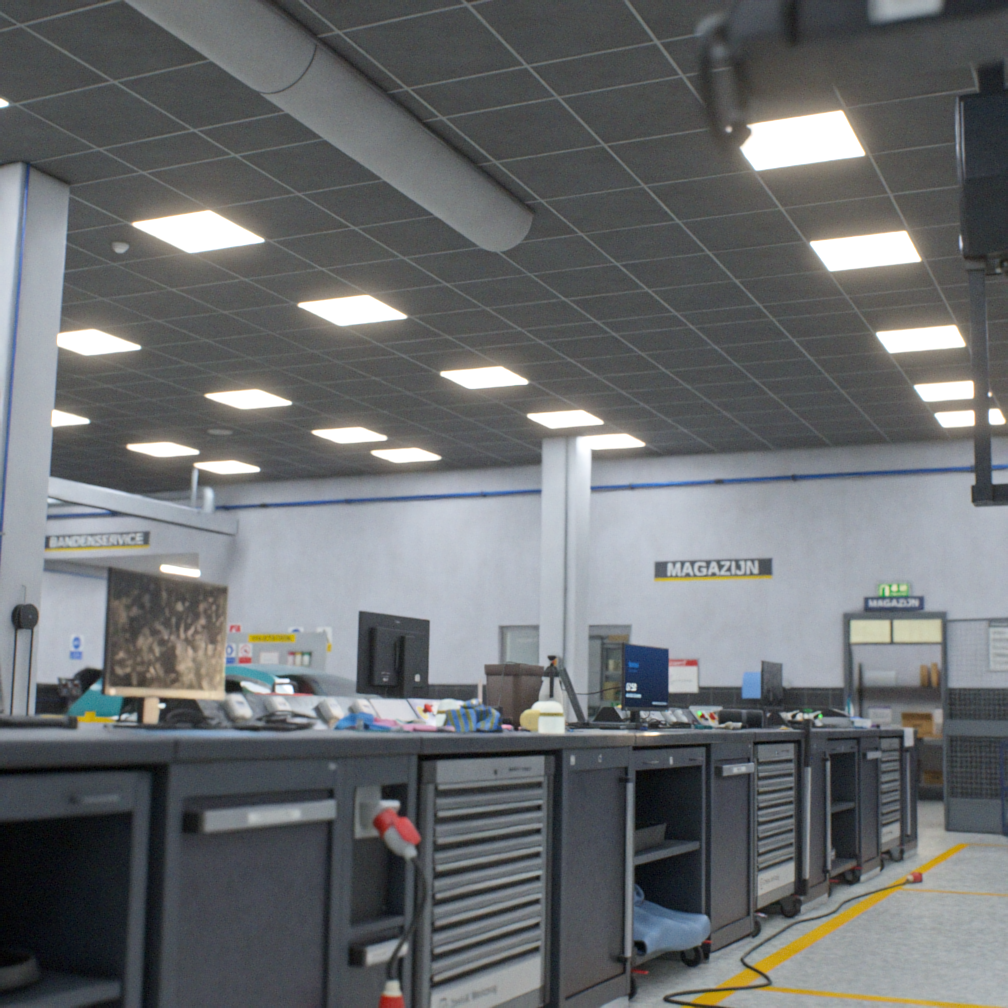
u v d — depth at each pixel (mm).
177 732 3182
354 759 3493
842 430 13931
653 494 15494
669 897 6118
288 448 15488
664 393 12501
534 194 7763
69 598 23348
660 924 5506
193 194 7857
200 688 3929
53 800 2559
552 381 12137
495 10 5723
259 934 3114
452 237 8503
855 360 11207
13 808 2468
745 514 15026
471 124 6854
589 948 4870
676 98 6513
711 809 6195
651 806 6209
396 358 11451
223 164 7414
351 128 6458
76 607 23491
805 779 7721
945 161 7165
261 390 12680
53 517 18977
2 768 2751
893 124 6735
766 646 14736
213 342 11048
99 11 5774
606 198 7807
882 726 19533
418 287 9513
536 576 15948
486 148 7145
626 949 5094
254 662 15617
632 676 6854
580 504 14407
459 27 5874
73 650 23374
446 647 16302
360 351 11249
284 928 3203
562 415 13472
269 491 17636
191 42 5612
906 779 10975
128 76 6379
